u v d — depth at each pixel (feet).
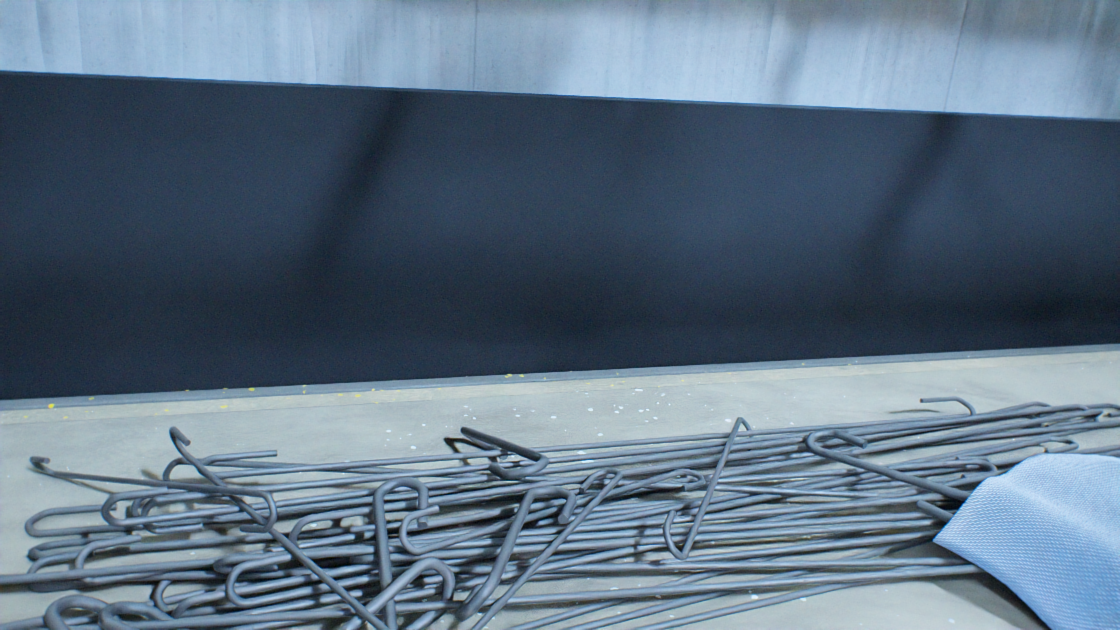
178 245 2.230
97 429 2.074
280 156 2.204
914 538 1.795
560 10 3.173
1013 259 3.020
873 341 3.006
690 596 1.618
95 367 2.306
